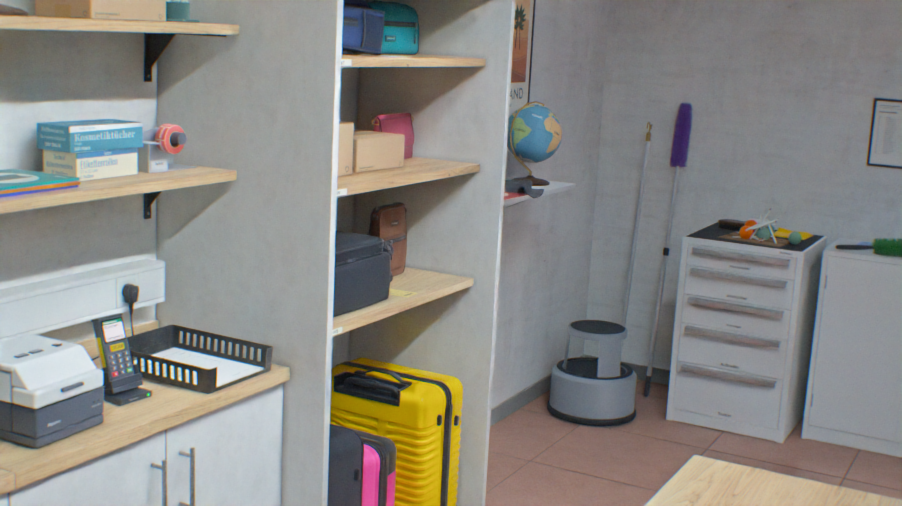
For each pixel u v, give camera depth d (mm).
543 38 5234
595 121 5949
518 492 4525
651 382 6076
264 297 2989
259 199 2950
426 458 3629
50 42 2724
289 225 2916
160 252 3141
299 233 2905
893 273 5010
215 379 2734
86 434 2423
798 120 5534
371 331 4022
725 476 2321
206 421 2732
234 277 3028
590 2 5673
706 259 5277
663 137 5872
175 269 3124
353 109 3895
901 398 5069
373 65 3077
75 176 2614
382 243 3373
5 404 2336
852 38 5359
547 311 5721
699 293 5316
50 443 2360
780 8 5498
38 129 2638
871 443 5162
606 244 6108
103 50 2879
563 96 5531
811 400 5259
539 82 5261
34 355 2387
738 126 5679
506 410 5407
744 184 5707
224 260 3036
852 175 5450
